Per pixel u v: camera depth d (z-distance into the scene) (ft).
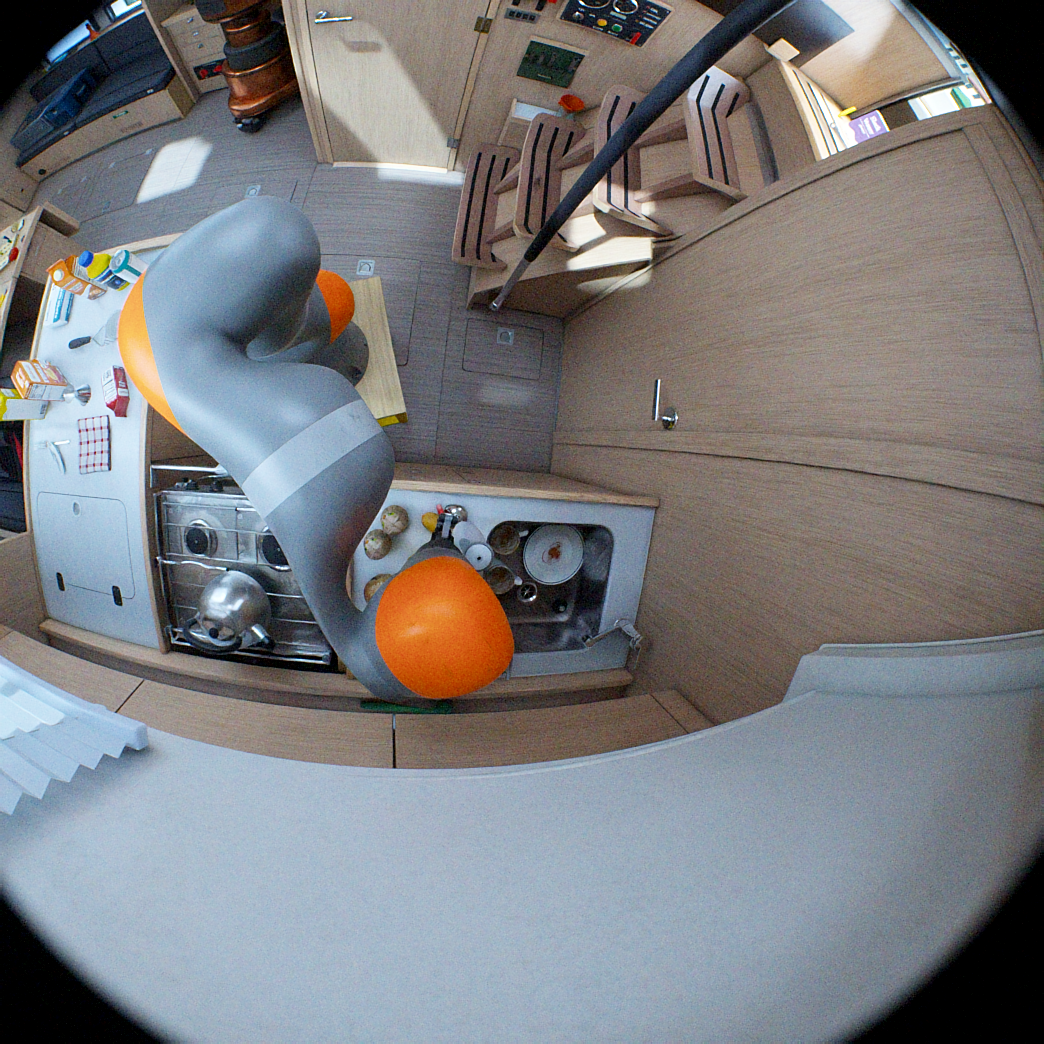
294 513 0.897
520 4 1.698
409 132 4.073
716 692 2.483
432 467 5.235
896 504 1.335
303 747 1.881
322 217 4.836
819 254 1.644
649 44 2.030
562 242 3.692
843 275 1.510
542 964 0.270
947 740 0.479
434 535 1.952
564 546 3.986
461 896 0.436
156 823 0.373
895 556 1.319
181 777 0.588
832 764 0.700
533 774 0.997
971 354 0.817
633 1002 0.171
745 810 0.625
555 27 2.022
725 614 2.542
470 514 3.149
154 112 2.716
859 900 0.190
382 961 0.251
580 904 0.410
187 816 0.449
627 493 4.056
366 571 3.022
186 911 0.201
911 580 1.206
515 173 4.071
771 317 2.152
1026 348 0.478
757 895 0.325
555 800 0.833
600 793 0.858
